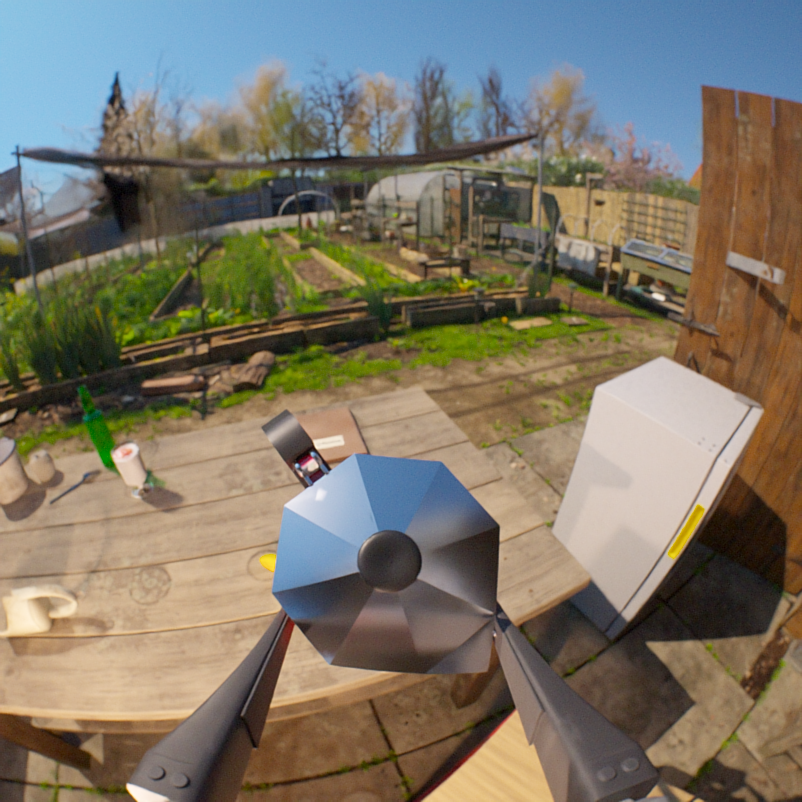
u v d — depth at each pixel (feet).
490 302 13.550
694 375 3.450
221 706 0.253
